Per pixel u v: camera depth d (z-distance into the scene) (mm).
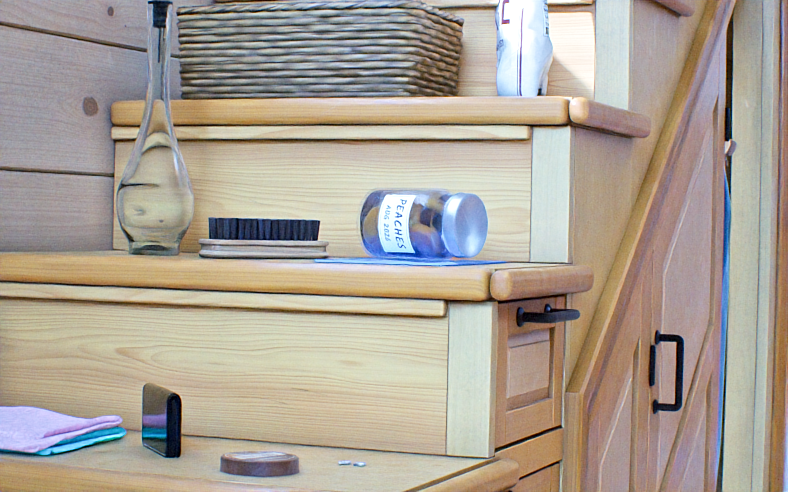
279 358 1756
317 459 1642
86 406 1846
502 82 2018
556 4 2175
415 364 1699
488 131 1930
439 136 1953
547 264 1876
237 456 1548
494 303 1673
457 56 2158
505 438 1723
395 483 1501
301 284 1722
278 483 1485
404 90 2010
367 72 2019
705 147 2627
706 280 2647
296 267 1726
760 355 3182
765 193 3178
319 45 2040
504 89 2015
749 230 3191
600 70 2159
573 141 1917
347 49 2028
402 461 1642
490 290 1652
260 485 1472
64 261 1831
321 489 1458
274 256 1848
